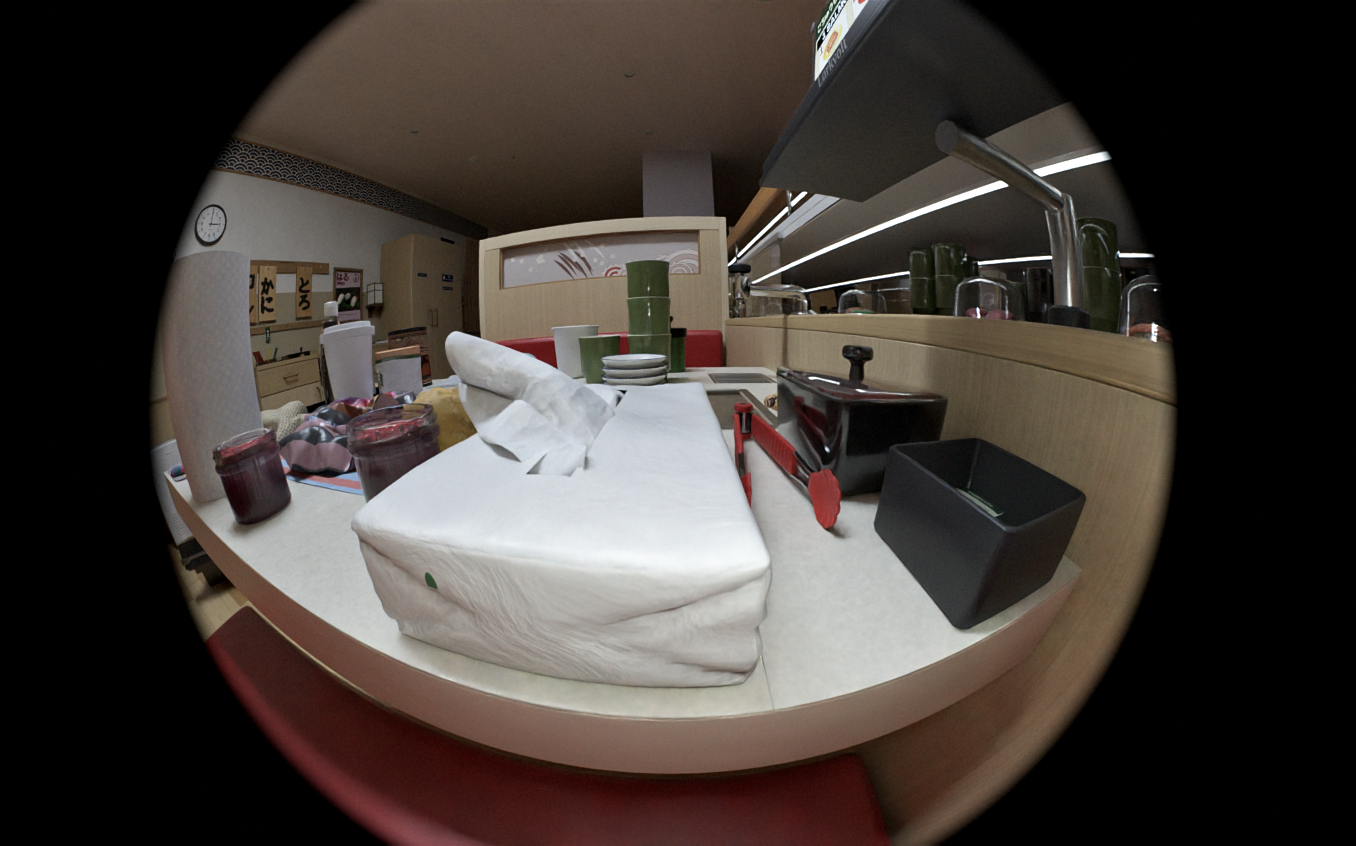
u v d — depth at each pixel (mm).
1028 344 116
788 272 1210
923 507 110
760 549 71
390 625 85
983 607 68
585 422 143
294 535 116
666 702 74
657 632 74
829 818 117
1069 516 60
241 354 148
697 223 1236
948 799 64
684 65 1586
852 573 121
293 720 103
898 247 617
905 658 73
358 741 136
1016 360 129
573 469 114
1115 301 118
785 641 93
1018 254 390
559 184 3798
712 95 1981
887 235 548
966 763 75
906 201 358
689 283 1300
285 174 1055
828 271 1096
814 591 115
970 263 451
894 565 120
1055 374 97
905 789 111
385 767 123
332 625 73
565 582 69
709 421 167
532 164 3072
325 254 1846
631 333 563
